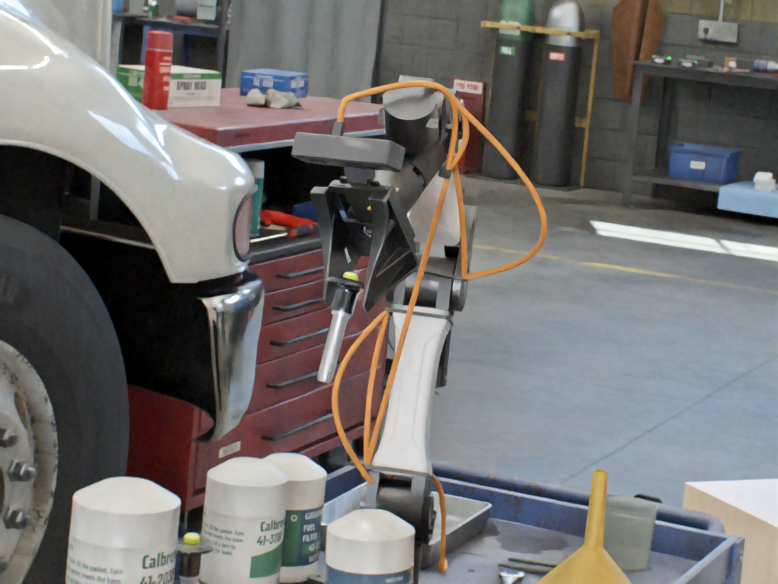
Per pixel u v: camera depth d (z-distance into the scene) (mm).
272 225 6096
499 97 14469
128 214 4995
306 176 6536
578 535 2936
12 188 4983
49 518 4253
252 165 5831
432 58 14950
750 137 14146
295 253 5859
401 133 2322
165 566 2243
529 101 14704
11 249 4034
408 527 2363
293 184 6555
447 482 3004
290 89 6293
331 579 2347
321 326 6035
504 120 14471
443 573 2712
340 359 6183
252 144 5503
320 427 6118
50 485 4245
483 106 14826
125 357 5232
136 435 5485
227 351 4587
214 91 5873
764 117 14103
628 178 13761
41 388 4177
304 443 6033
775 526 3199
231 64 8457
